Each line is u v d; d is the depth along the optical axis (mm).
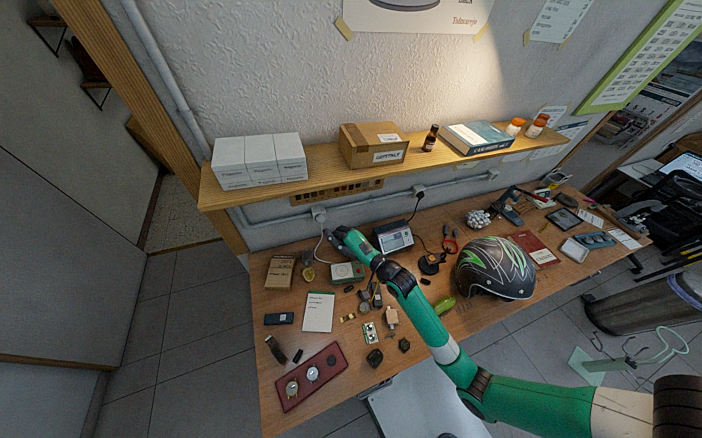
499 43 636
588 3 643
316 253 961
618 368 1349
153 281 1654
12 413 864
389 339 760
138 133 2061
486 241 799
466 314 842
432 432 1023
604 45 796
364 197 947
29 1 1364
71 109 1471
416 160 647
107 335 1277
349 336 755
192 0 368
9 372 884
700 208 1625
